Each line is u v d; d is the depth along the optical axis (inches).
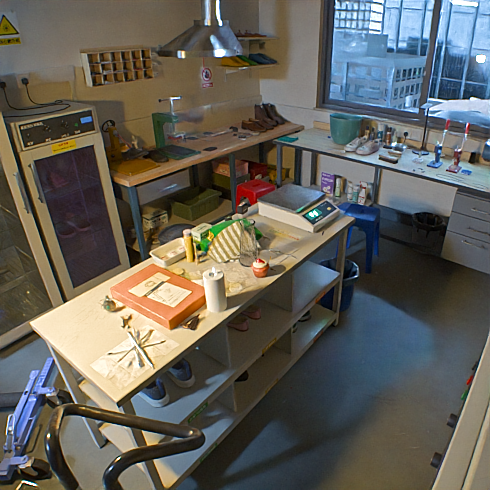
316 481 64.96
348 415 77.05
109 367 45.63
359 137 140.91
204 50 113.59
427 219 136.25
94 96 105.25
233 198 138.71
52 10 87.41
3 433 67.82
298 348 85.89
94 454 66.40
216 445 66.43
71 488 27.91
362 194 147.09
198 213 133.19
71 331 50.51
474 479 22.44
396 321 102.64
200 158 116.83
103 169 95.18
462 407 32.40
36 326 50.83
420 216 135.30
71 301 55.93
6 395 69.99
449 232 115.39
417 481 65.26
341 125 129.55
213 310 55.29
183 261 66.74
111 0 98.99
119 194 108.77
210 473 65.24
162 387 56.18
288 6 140.00
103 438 69.36
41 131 79.17
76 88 100.05
